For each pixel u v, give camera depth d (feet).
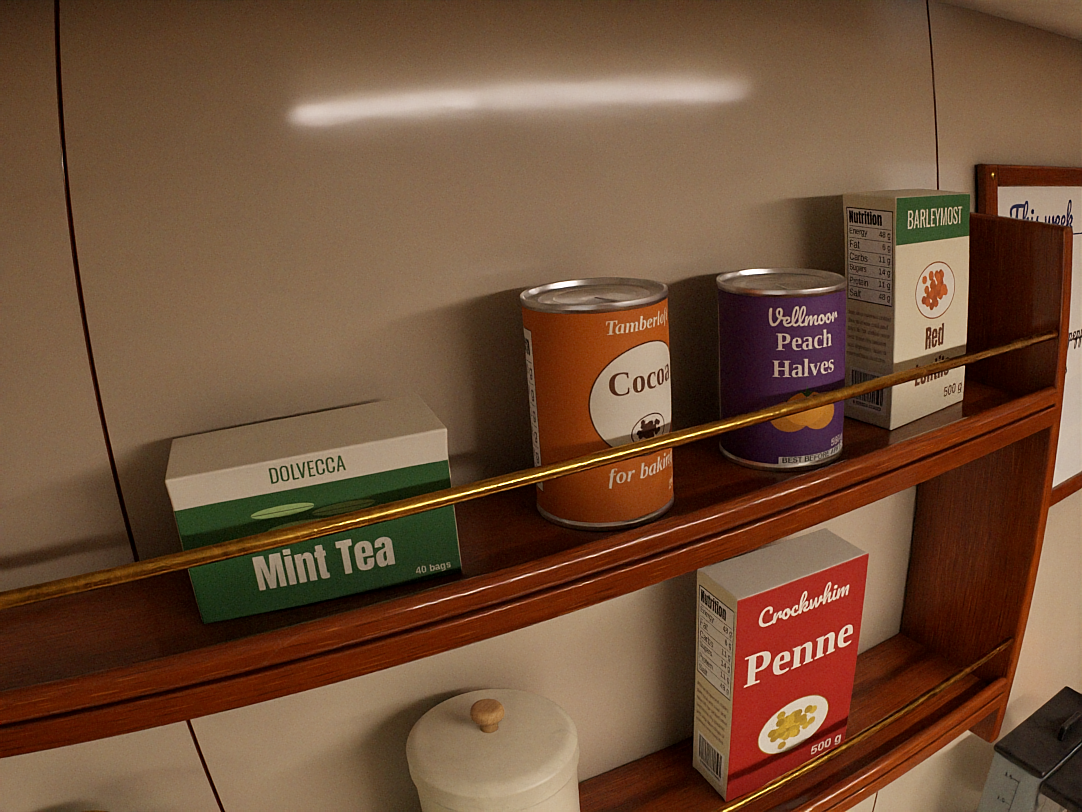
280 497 1.284
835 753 1.876
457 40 1.545
